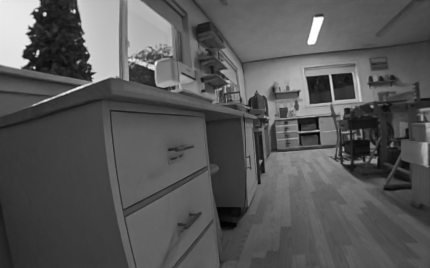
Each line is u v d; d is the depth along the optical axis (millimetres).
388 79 4053
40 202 432
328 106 4736
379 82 4180
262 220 1332
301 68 4893
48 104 367
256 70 5298
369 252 761
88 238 371
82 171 357
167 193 502
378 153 2047
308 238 1002
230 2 2542
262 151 2761
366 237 876
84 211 366
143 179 419
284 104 5067
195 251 607
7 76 578
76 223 381
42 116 400
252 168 1790
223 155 1502
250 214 1461
